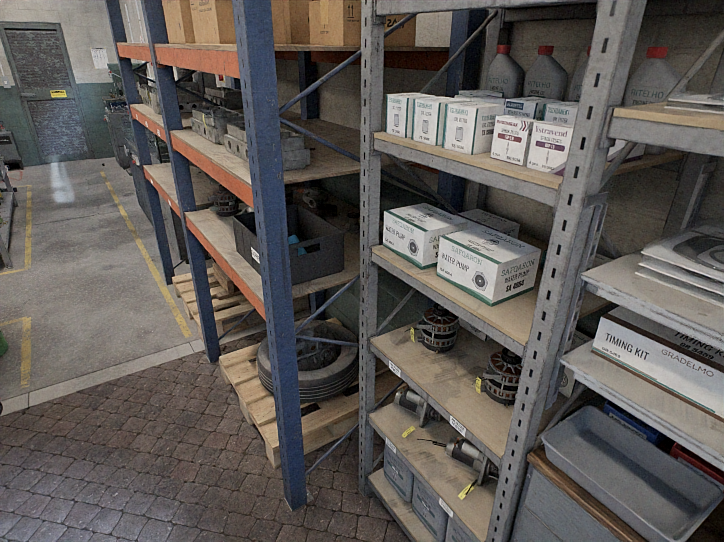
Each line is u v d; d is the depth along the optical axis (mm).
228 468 2128
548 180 850
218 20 1373
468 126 1022
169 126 2179
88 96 7282
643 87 1033
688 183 1074
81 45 6984
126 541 1813
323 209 2242
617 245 1317
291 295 1489
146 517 1906
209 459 2172
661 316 753
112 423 2371
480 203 1671
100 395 2558
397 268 1350
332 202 2545
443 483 1494
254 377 2510
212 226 2198
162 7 1982
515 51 1442
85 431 2321
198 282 2573
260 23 1116
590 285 1192
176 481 2062
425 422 1717
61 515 1909
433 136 1124
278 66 2899
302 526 1880
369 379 1706
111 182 6409
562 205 828
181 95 2657
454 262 1197
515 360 1279
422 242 1271
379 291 2522
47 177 6614
